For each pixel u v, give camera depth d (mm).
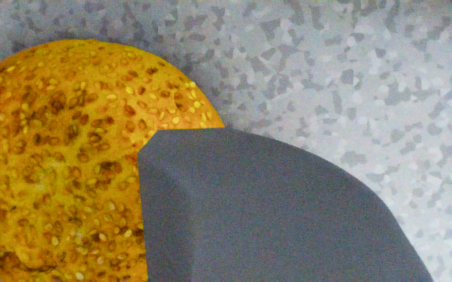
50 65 152
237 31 164
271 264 54
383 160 164
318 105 164
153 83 152
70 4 172
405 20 154
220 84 168
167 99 151
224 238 58
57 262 150
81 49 155
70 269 150
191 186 71
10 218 150
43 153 145
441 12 152
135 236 147
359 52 158
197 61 168
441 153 160
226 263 54
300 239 58
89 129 145
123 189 144
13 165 147
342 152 166
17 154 147
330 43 159
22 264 154
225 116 170
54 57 154
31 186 147
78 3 172
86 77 149
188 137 104
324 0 157
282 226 60
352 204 64
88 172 144
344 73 160
